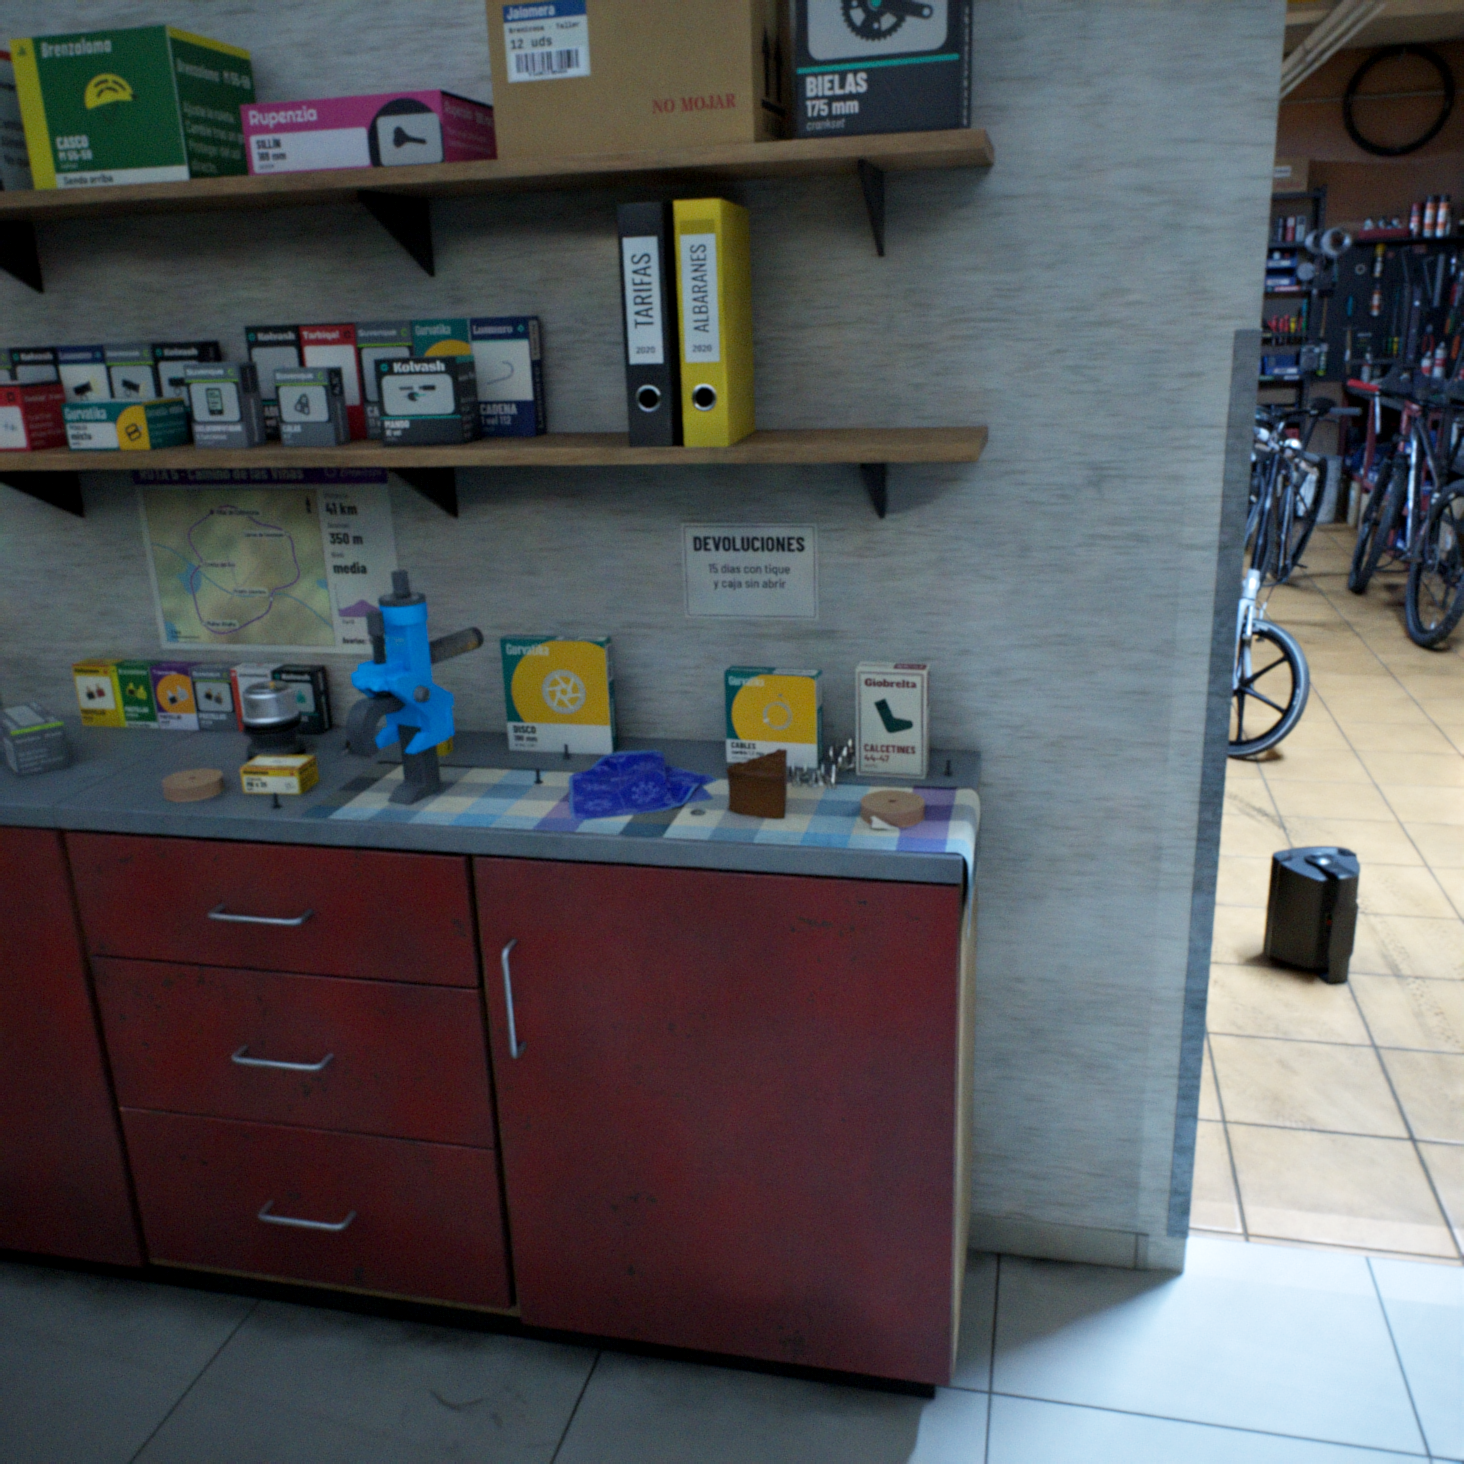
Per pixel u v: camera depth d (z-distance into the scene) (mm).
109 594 2303
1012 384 1863
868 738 1921
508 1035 1830
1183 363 1805
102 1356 2133
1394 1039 2887
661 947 1779
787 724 1972
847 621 2019
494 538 2109
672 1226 1914
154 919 1961
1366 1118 2618
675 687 2116
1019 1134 2217
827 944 1721
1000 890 2094
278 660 2266
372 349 1995
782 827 1758
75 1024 2057
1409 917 3436
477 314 2007
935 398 1892
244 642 2268
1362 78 8783
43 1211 2196
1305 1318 2118
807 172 1776
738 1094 1821
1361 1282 2190
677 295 1769
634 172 1692
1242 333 1776
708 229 1666
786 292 1895
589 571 2090
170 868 1926
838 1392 2009
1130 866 2034
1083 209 1776
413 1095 1950
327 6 1920
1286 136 8981
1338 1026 2945
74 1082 2094
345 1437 1961
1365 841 3911
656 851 1737
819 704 1969
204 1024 1999
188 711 2266
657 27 1616
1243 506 1841
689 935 1764
